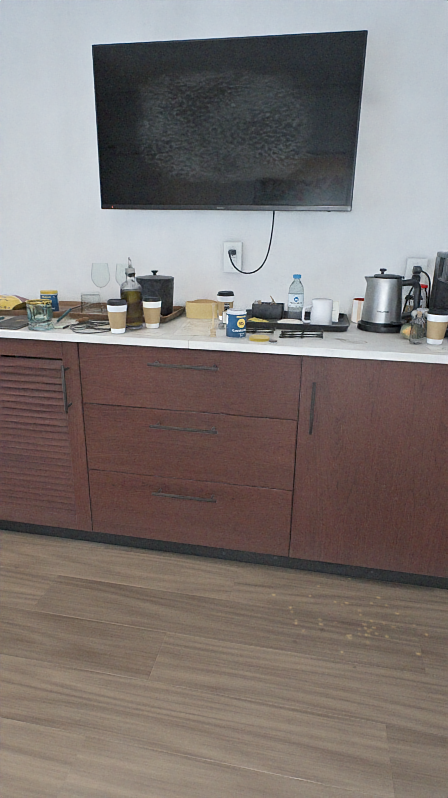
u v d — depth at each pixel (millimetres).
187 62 1782
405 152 1805
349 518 1682
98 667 1431
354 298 1944
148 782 1138
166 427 1660
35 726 1261
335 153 1782
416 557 1679
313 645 1518
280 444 1647
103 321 1879
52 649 1490
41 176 2082
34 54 1941
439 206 1837
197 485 1755
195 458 1723
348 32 1664
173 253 2076
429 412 1521
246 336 1658
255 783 1139
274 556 1856
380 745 1227
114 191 1970
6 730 1250
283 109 1770
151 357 1639
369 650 1503
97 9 1852
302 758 1194
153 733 1248
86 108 1966
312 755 1201
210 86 1792
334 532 1709
